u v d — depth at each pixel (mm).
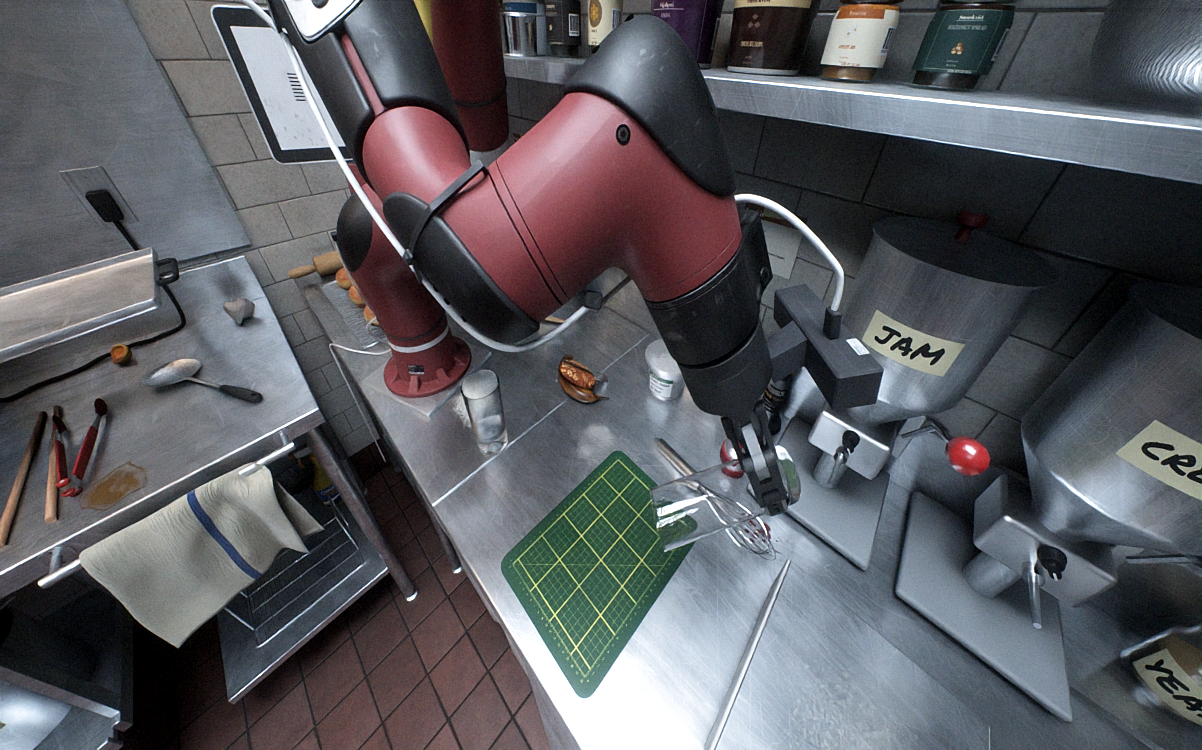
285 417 808
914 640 506
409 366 784
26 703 742
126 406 815
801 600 469
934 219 532
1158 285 363
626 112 181
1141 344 332
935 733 381
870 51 391
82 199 852
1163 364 317
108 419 787
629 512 625
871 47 389
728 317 239
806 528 619
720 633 503
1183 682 437
